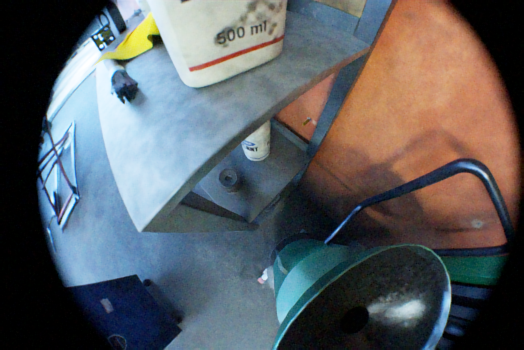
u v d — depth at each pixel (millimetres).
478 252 151
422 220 361
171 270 779
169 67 119
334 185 637
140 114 98
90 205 823
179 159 87
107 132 91
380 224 570
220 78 105
